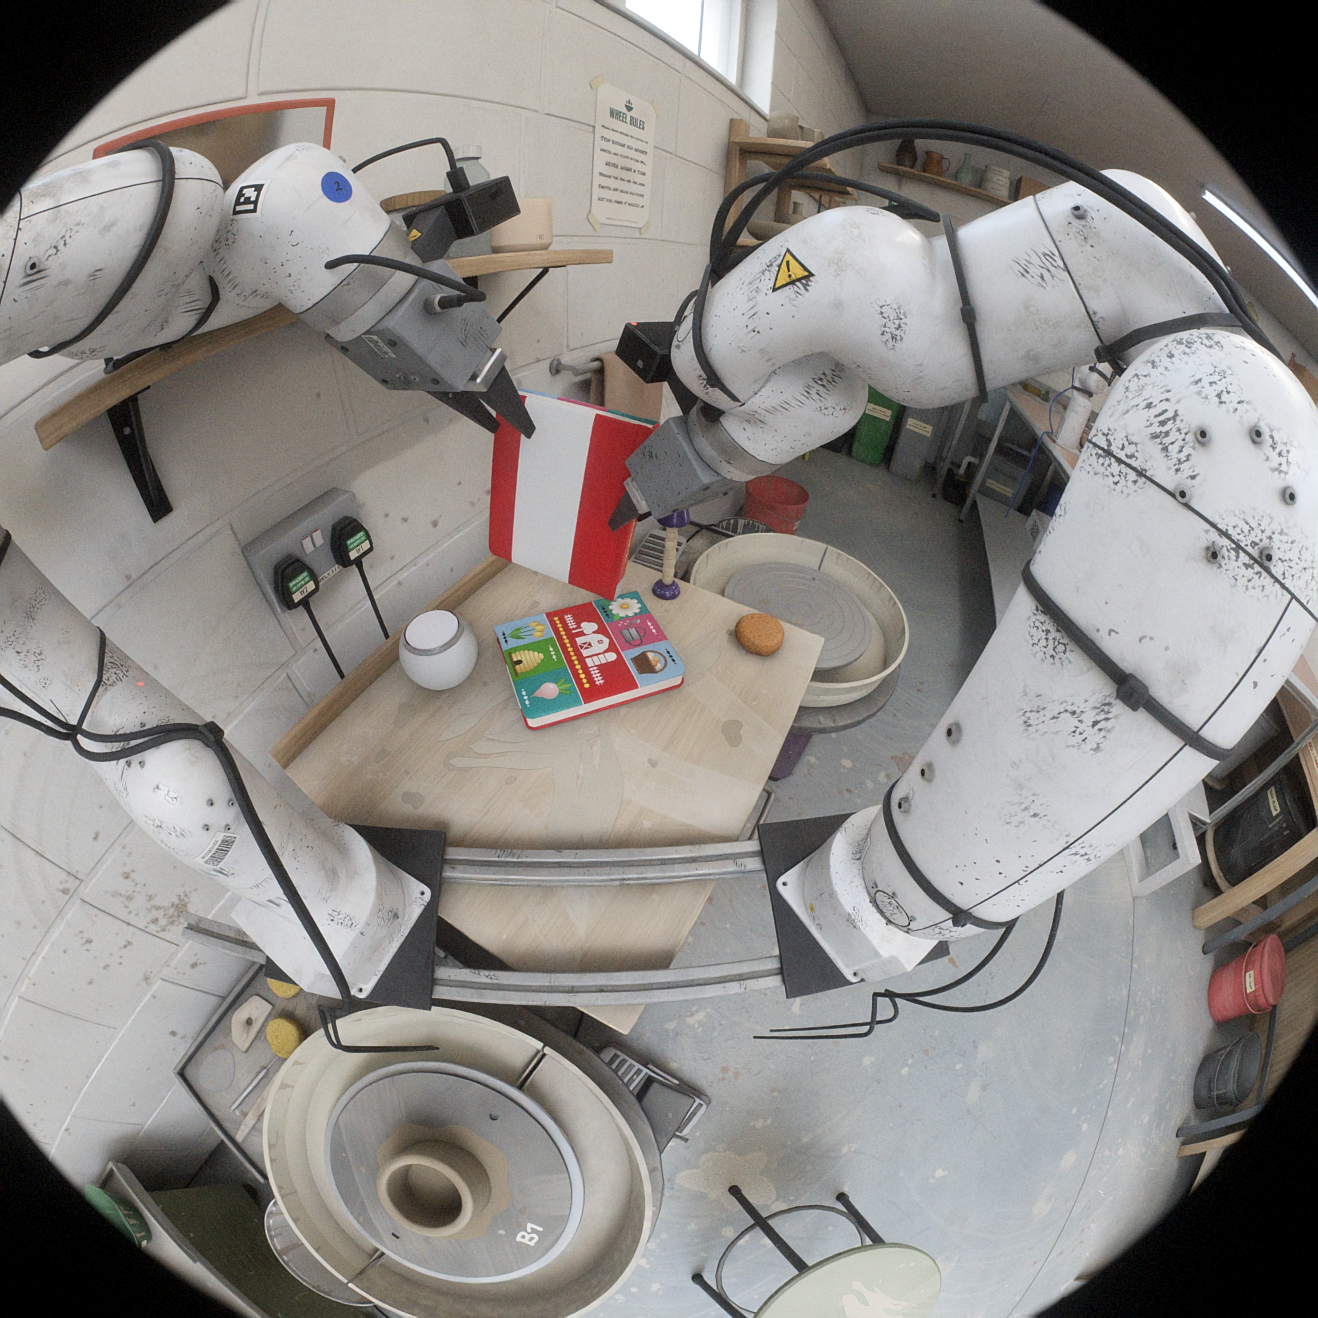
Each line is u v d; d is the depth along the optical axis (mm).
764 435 282
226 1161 440
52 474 193
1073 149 819
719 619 713
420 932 367
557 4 248
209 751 190
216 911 504
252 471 400
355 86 204
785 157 769
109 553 278
